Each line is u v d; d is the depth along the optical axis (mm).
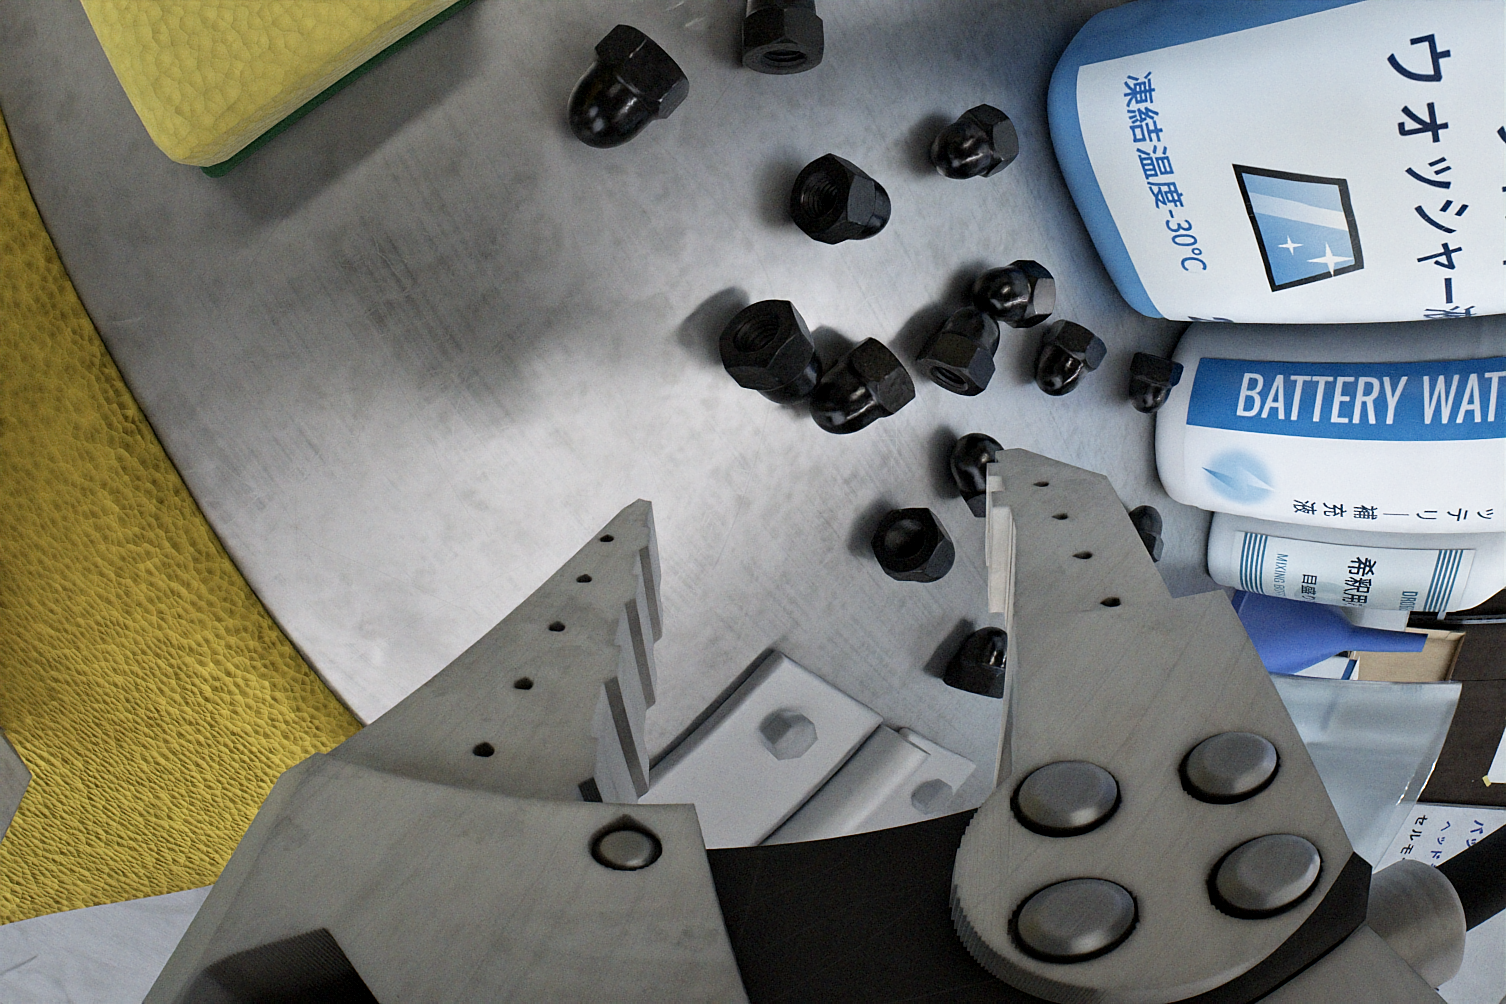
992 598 69
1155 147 172
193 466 68
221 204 83
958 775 124
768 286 138
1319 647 200
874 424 145
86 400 58
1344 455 149
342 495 82
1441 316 126
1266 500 170
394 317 96
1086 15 235
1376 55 121
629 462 112
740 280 135
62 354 57
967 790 129
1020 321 164
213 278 80
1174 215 175
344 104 99
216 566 62
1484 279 110
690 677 103
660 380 120
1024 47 208
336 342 89
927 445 153
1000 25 203
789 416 134
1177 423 204
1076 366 170
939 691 135
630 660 52
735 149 141
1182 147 165
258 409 78
